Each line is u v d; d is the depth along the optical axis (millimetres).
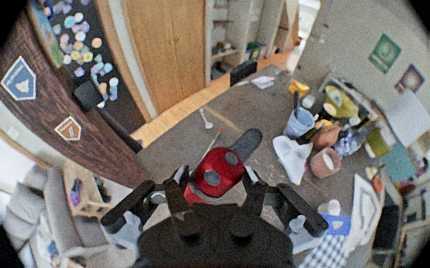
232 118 658
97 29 548
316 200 434
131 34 807
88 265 544
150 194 92
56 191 549
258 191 92
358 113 1693
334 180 484
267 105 736
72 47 469
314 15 3892
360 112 1646
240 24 1853
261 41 2971
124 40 806
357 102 1430
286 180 489
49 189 495
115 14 571
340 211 392
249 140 209
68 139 194
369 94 1330
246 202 73
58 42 340
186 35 1254
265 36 2785
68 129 185
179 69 1554
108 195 1018
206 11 1141
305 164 533
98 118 313
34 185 377
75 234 472
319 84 2095
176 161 513
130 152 505
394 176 1053
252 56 2786
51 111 131
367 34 801
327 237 333
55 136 158
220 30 2054
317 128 520
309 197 444
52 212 402
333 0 848
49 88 108
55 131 155
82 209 793
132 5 613
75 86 204
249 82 860
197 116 652
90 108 230
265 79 850
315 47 1694
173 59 1379
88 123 230
